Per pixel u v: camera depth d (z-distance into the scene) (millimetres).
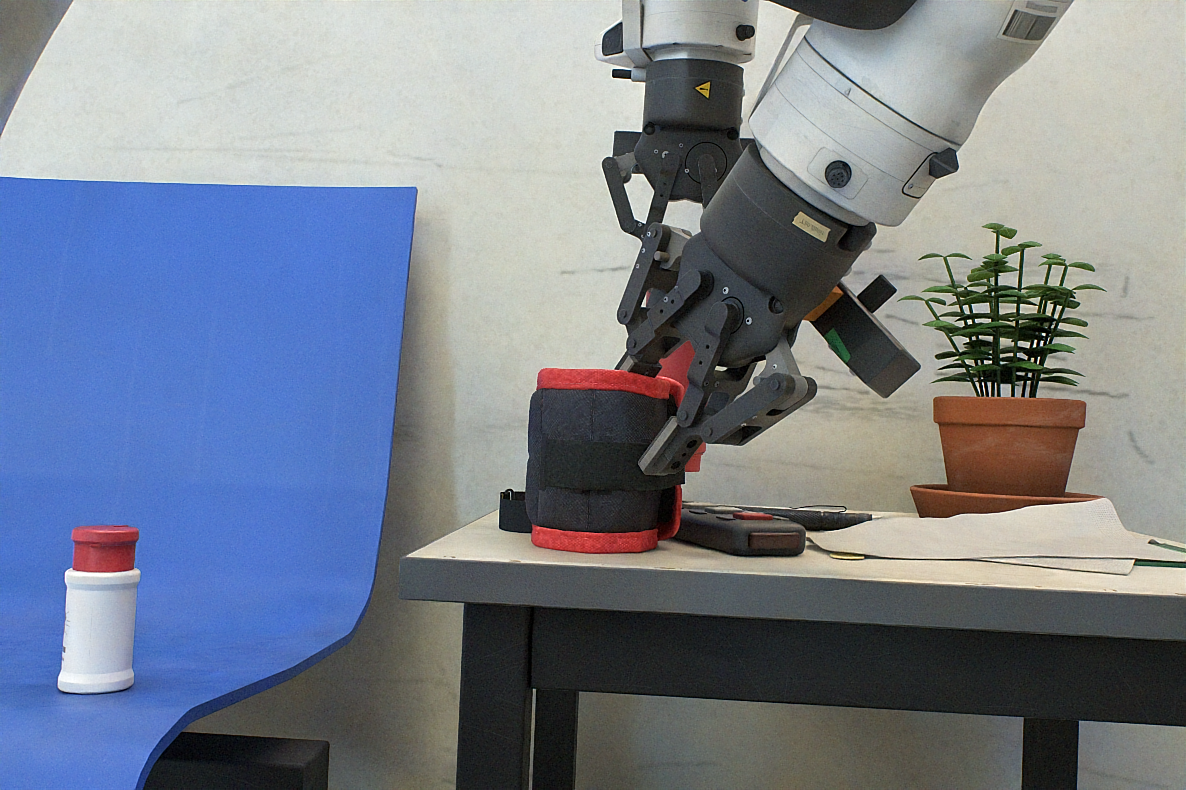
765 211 490
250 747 744
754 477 1052
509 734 569
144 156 1102
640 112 1069
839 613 531
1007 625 525
